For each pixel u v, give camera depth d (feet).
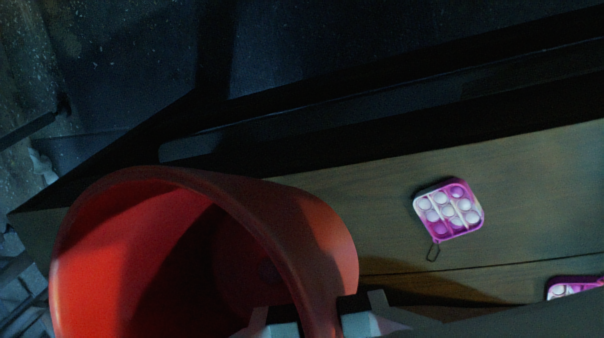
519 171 1.494
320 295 0.425
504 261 1.650
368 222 1.819
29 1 5.567
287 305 0.474
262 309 0.473
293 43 4.380
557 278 1.576
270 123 3.378
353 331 0.429
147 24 4.952
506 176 1.519
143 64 5.199
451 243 1.710
